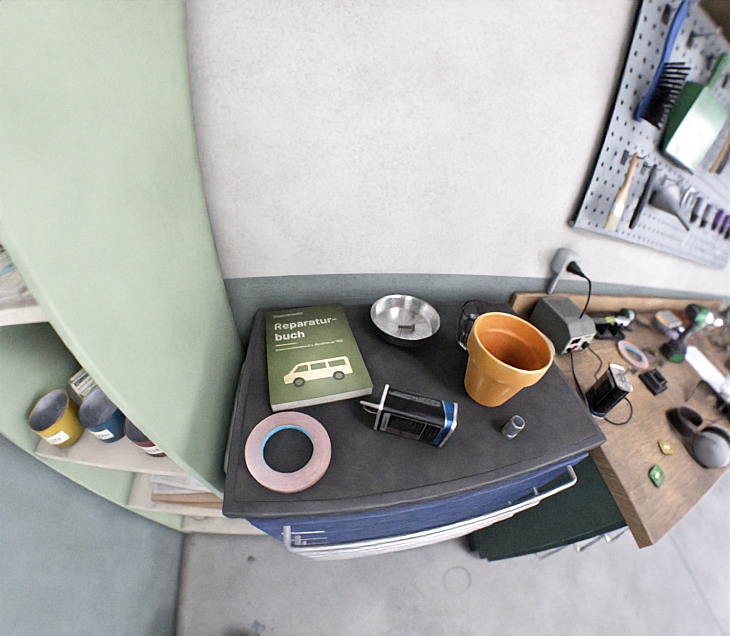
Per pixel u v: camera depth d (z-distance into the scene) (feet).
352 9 0.897
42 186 0.386
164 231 1.044
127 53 0.527
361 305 2.147
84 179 0.526
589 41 0.933
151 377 0.938
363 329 1.909
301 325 1.794
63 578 0.971
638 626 1.658
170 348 1.114
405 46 1.057
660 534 0.846
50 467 1.219
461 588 2.628
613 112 1.195
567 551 2.807
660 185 1.566
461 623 2.257
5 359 0.947
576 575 2.492
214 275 1.712
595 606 2.068
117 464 1.177
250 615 2.253
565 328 1.934
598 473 1.393
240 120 1.233
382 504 1.050
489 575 2.727
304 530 1.216
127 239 0.782
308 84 1.162
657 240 2.015
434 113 1.334
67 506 1.266
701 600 1.563
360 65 1.119
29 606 0.650
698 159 1.252
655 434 1.379
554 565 2.684
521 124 1.378
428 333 1.858
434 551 3.058
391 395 1.211
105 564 1.416
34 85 0.276
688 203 1.577
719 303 3.330
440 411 1.154
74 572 1.084
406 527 1.650
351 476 1.132
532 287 2.373
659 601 1.808
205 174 1.399
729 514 2.392
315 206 1.664
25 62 0.233
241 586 2.526
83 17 0.312
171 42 0.742
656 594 1.901
